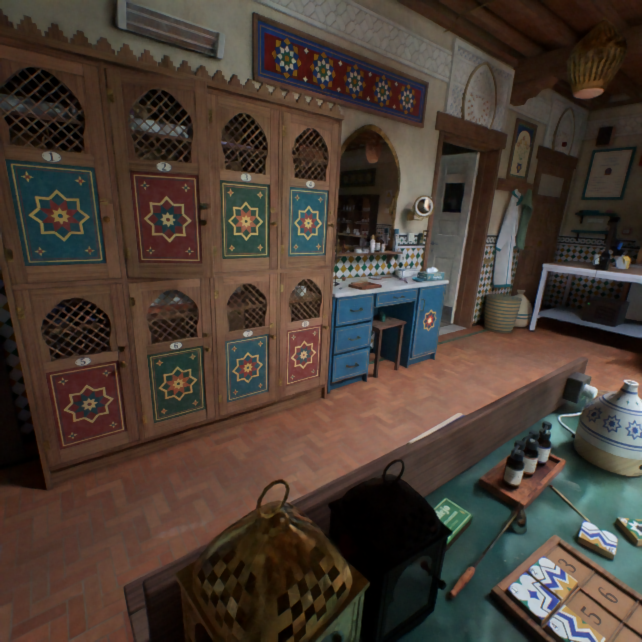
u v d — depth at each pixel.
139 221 1.635
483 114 3.720
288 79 2.400
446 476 0.740
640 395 2.982
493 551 0.598
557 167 4.998
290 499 1.728
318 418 2.427
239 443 2.127
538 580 0.534
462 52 3.309
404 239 3.500
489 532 0.635
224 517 1.610
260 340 2.223
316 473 1.910
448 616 0.497
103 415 1.785
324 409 2.543
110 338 1.712
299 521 0.339
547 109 4.434
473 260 4.455
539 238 5.223
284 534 0.319
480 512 0.678
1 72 1.280
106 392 1.766
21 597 1.247
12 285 1.445
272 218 2.054
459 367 3.384
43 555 1.400
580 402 1.120
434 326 3.364
